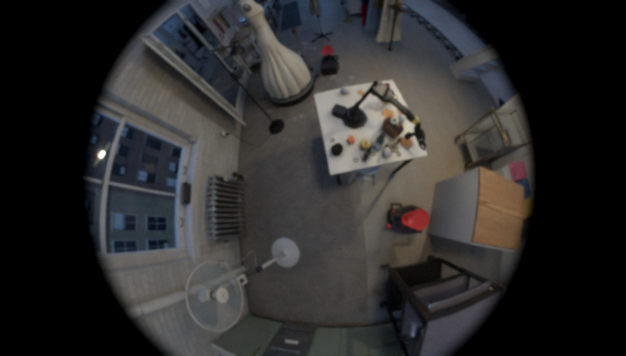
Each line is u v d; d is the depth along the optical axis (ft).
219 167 5.978
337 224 5.512
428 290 2.437
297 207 6.050
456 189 3.301
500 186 2.016
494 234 1.864
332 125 3.760
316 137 6.488
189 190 4.257
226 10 5.412
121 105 1.906
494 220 1.943
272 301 5.402
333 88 6.855
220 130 6.175
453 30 5.606
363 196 5.480
